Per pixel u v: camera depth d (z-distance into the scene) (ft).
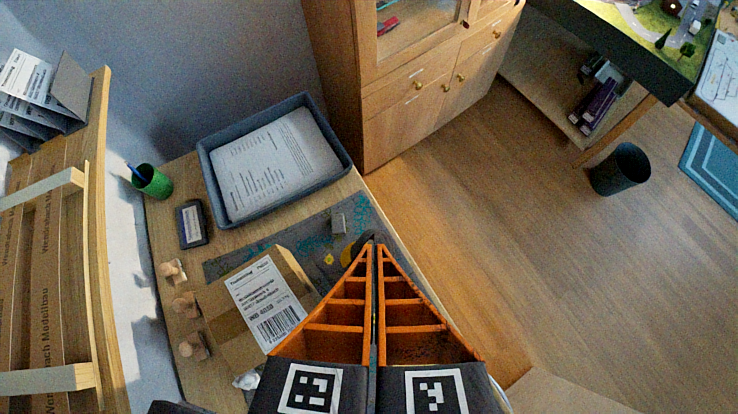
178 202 2.200
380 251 0.426
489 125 4.629
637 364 1.325
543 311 2.358
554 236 2.986
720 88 1.368
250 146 2.426
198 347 1.308
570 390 1.212
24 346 0.529
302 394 0.182
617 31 2.238
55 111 1.257
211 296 1.347
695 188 2.245
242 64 3.675
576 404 1.032
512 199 3.628
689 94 1.587
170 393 1.090
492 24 3.169
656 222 2.324
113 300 1.282
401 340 0.247
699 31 1.755
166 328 1.516
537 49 4.770
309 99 2.468
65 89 1.232
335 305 0.317
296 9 3.475
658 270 1.907
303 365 0.218
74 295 0.674
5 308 0.568
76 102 1.283
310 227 1.862
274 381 0.200
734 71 1.365
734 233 1.516
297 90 4.441
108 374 0.504
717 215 1.813
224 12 3.107
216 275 1.722
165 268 1.612
